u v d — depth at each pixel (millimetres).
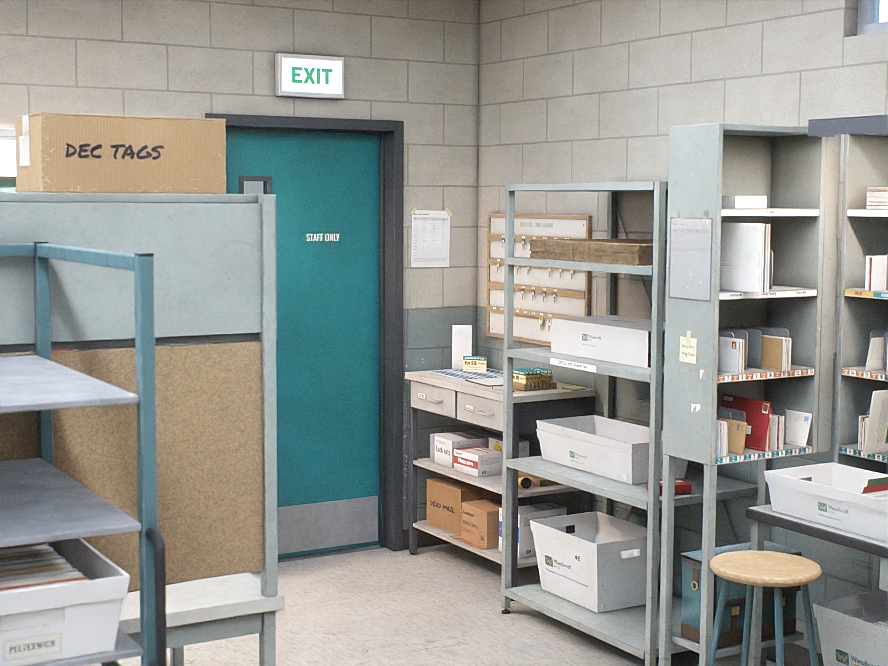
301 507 6619
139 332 2139
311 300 6553
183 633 2957
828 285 4478
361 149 6621
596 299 6029
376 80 6500
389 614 5731
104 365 2808
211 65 6078
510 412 5673
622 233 5849
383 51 6506
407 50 6571
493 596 6001
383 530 6828
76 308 2768
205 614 2958
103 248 2786
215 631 2995
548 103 6280
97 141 2792
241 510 2991
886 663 4220
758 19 5089
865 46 4653
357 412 6732
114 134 2810
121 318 2818
